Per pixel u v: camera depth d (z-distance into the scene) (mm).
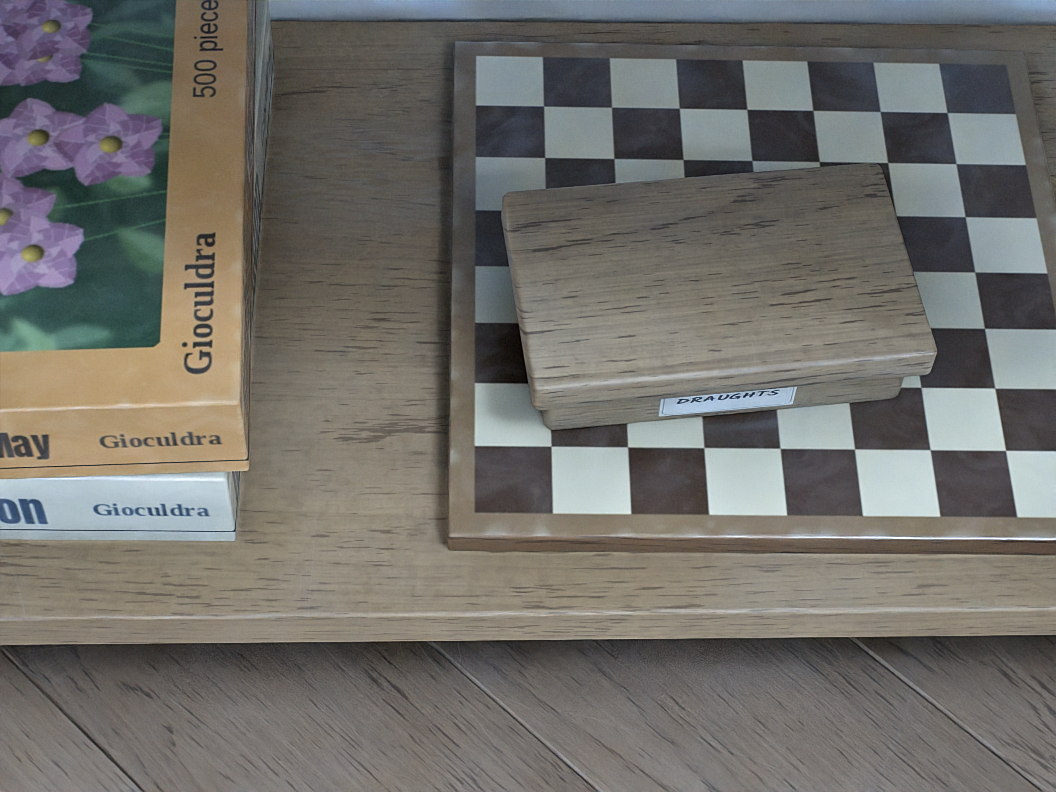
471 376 912
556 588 868
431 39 1048
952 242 966
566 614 862
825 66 1028
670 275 893
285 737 923
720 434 899
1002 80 1027
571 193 917
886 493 885
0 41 900
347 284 956
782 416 906
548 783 915
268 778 911
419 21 1075
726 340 874
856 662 955
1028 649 962
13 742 917
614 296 885
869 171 931
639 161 988
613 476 885
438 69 1036
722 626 874
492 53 1025
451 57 1042
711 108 1009
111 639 868
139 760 914
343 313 947
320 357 932
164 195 853
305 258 964
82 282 826
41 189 853
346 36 1047
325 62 1036
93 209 848
